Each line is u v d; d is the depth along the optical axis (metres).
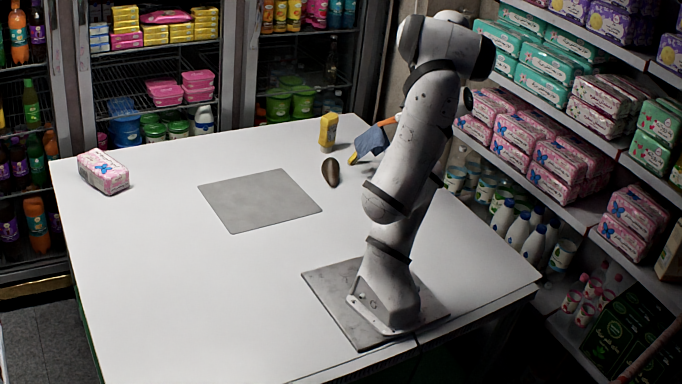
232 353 1.222
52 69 1.811
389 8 2.196
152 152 1.968
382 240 1.230
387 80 2.479
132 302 1.348
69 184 1.781
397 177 1.101
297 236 1.590
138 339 1.247
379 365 1.218
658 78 1.205
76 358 2.136
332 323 1.305
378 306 1.276
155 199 1.725
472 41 1.003
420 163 1.083
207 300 1.365
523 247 1.770
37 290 2.294
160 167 1.884
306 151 2.006
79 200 1.707
